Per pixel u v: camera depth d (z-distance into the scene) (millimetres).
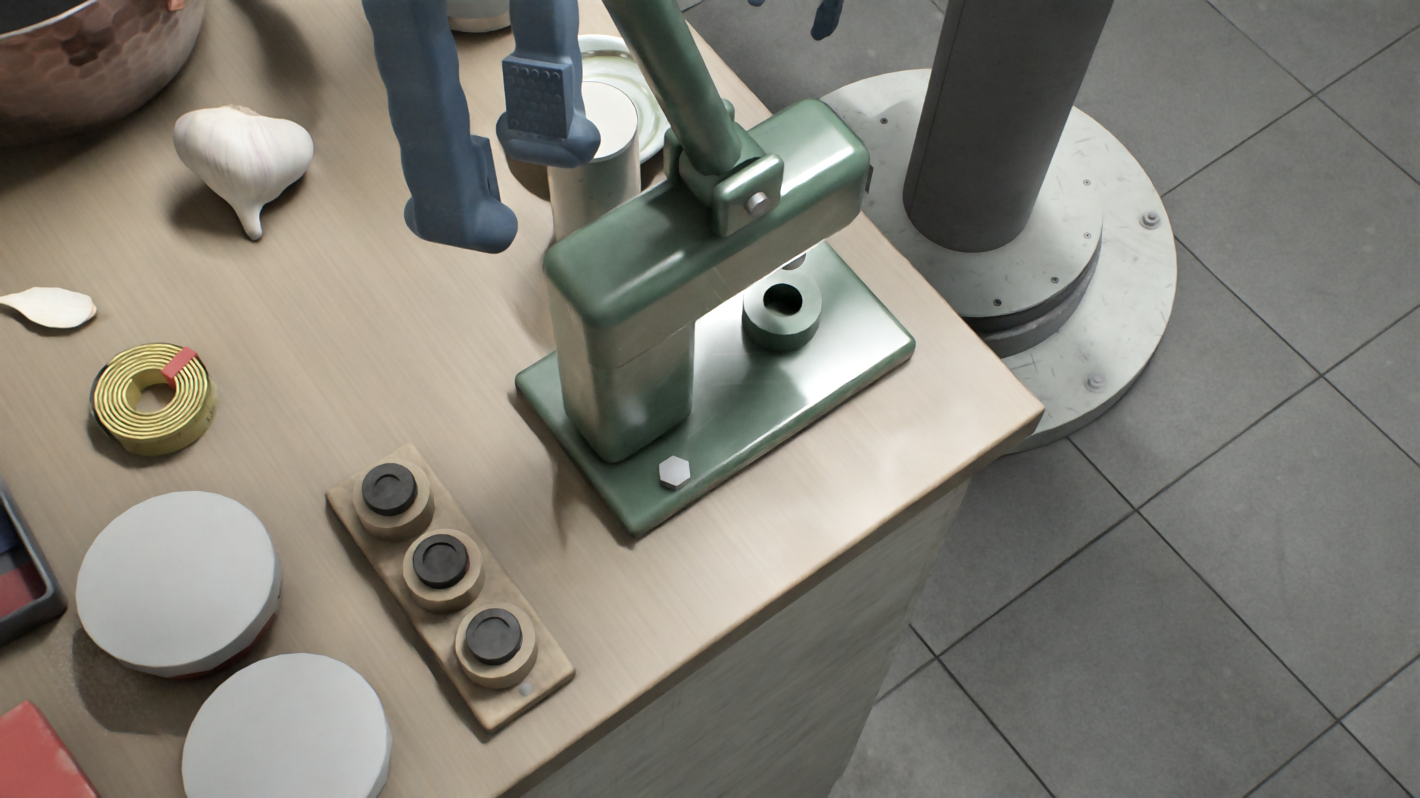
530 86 555
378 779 667
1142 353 1780
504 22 886
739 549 755
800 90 1997
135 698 712
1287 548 1725
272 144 802
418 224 516
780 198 640
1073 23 1392
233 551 709
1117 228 1858
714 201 616
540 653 715
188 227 829
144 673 717
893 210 1746
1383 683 1661
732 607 741
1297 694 1648
